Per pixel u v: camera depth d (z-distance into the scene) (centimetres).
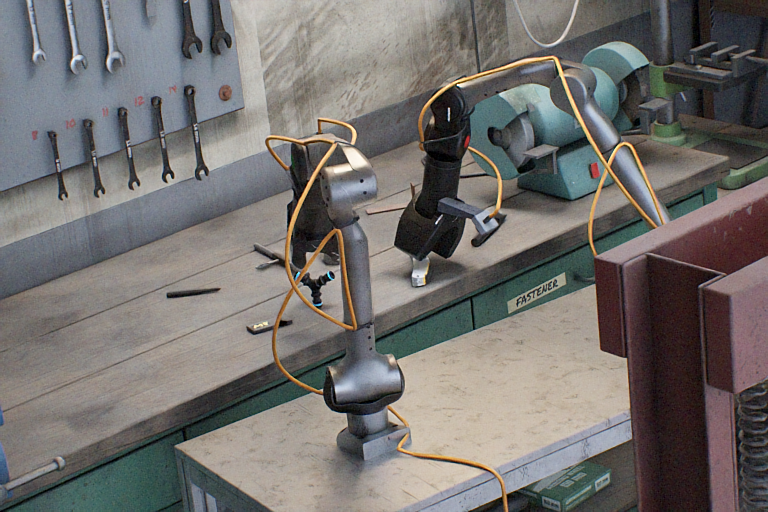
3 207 374.9
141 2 383.9
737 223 201.3
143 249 393.3
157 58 389.0
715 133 466.9
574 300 360.3
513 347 344.0
